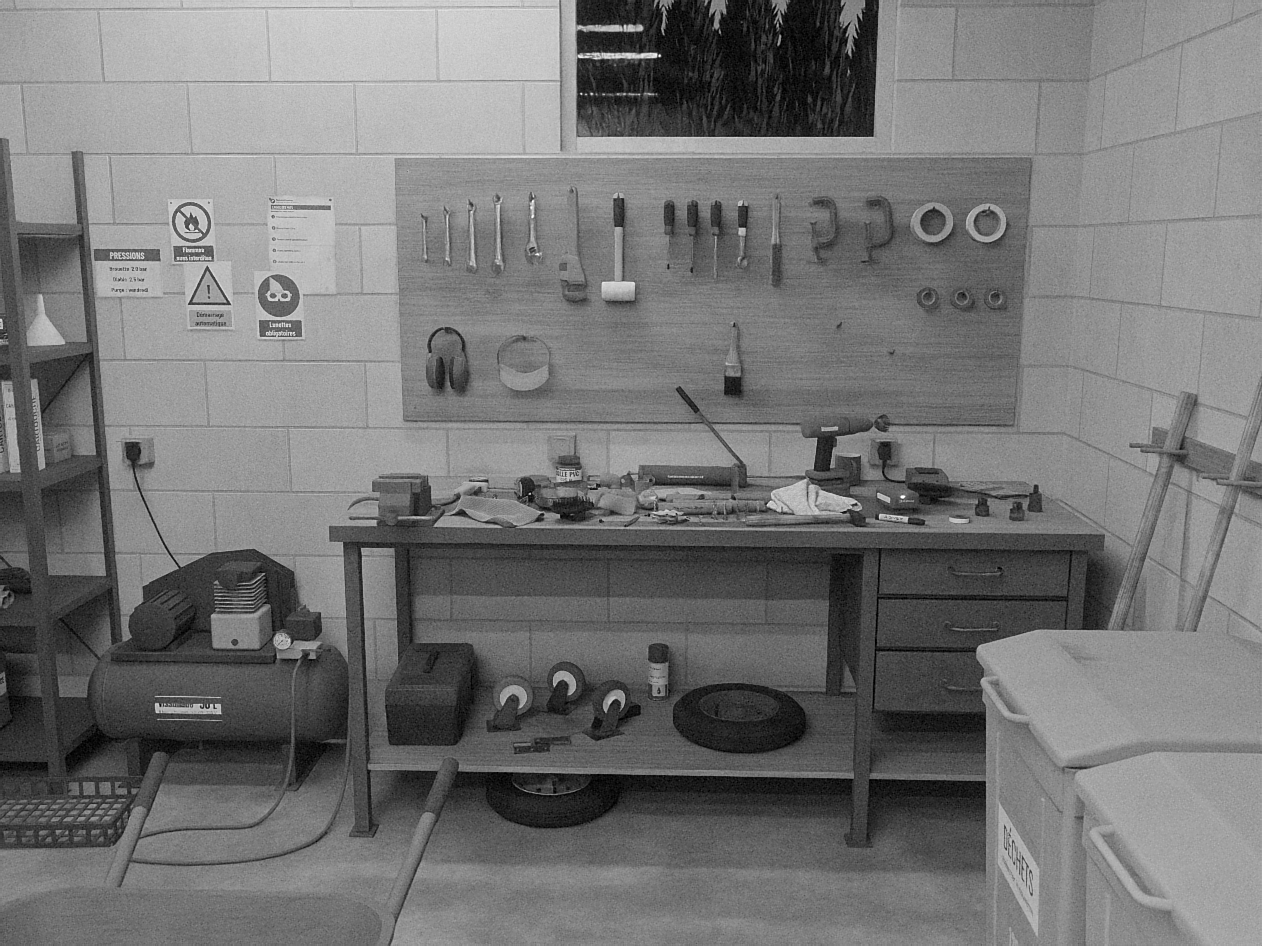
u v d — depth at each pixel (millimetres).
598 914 2933
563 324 3668
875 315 3627
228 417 3784
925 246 3583
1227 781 1559
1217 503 2656
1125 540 3187
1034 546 3049
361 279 3686
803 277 3614
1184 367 2833
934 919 2915
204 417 3787
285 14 3548
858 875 3119
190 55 3580
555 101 3566
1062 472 3701
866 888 3056
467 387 3716
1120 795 1572
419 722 3400
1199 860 1391
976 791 3604
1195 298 2777
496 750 3388
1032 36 3481
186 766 3765
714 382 3684
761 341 3655
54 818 3420
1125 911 1523
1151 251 3033
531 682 3912
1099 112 3411
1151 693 1868
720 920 2909
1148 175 3057
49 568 3901
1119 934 1547
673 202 3548
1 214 3232
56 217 3686
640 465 3654
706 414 3703
